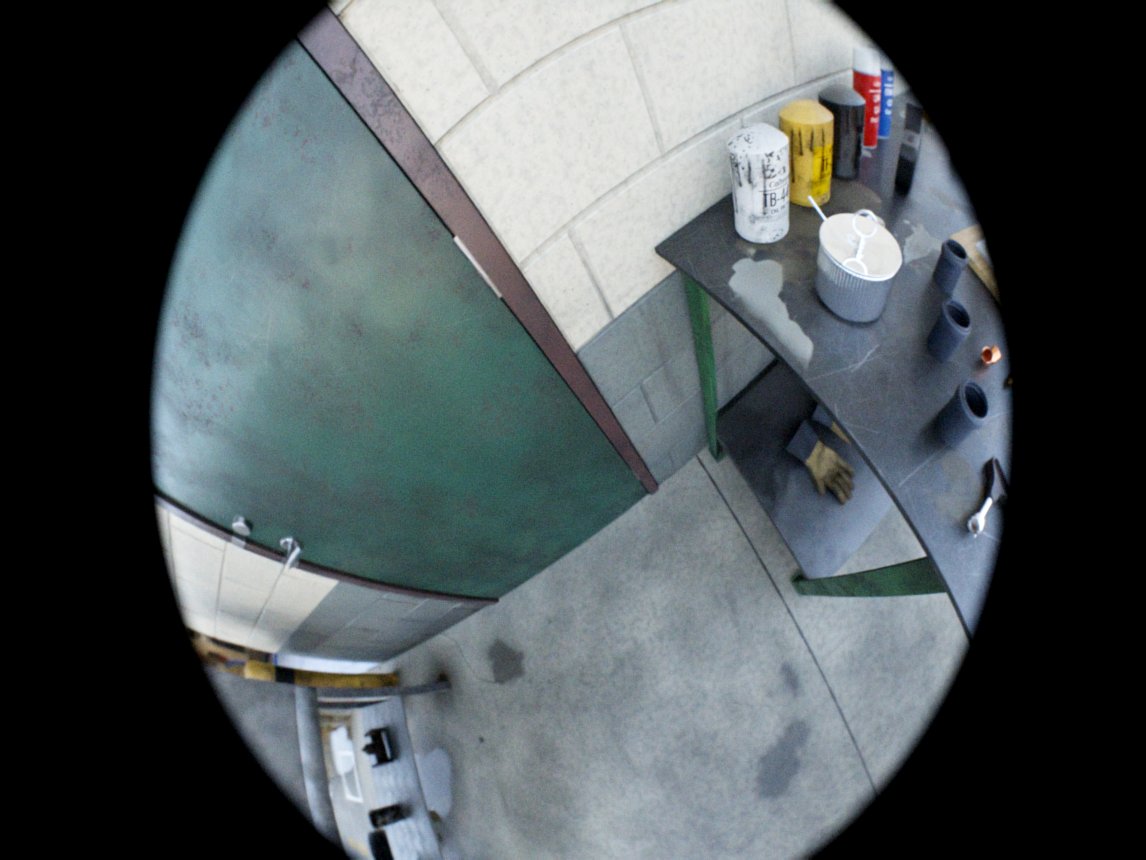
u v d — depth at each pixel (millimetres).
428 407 501
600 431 775
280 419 353
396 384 442
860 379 239
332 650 1073
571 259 446
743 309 349
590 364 613
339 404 405
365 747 795
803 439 788
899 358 217
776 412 888
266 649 813
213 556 389
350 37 128
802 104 254
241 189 153
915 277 224
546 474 796
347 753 1292
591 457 836
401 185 273
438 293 386
